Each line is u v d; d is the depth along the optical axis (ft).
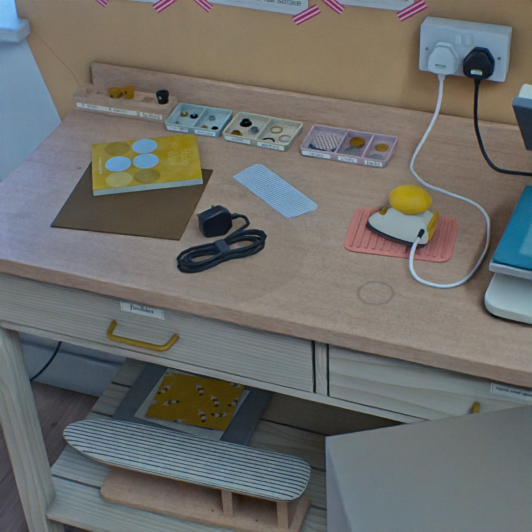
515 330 5.386
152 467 7.157
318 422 7.968
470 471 4.007
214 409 8.032
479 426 4.173
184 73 7.130
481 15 6.192
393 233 5.912
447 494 3.930
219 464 7.144
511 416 4.205
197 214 6.085
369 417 7.984
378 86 6.684
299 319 5.515
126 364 8.518
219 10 6.768
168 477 7.188
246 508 7.332
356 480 3.997
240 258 5.912
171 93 7.191
